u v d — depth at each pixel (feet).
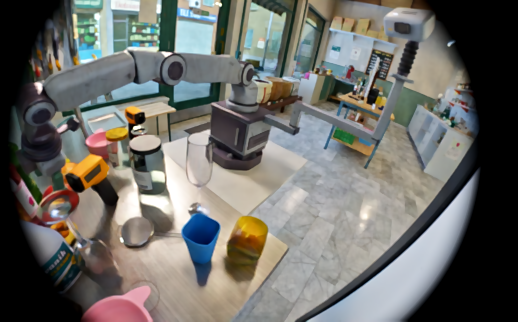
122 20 32.643
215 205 1.645
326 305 1.436
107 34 28.316
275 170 2.485
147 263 1.073
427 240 0.662
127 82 0.954
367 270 1.143
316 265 3.672
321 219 4.905
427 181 7.586
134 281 0.948
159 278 1.007
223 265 1.173
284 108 13.560
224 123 2.261
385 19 0.950
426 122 11.217
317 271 3.543
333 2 15.535
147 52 0.948
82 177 1.018
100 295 0.810
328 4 14.835
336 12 16.361
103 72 0.761
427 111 10.892
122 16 32.186
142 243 1.175
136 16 34.494
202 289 1.005
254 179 2.260
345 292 1.253
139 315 0.733
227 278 1.096
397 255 0.892
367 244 4.229
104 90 0.849
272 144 3.112
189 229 1.124
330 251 4.013
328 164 7.575
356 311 0.883
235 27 8.182
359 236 4.457
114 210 1.369
